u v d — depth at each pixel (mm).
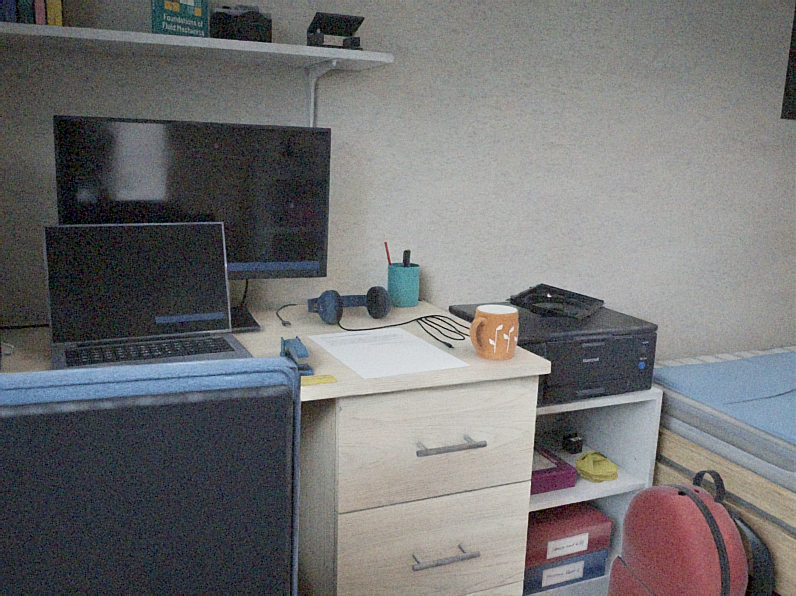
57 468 696
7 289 1521
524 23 1873
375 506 1283
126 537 740
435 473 1319
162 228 1375
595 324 1699
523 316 1759
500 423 1354
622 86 2032
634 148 2092
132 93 1541
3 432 669
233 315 1568
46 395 698
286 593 825
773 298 2448
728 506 1669
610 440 1930
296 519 835
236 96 1627
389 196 1821
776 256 2414
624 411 1872
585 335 1638
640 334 1707
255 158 1486
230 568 790
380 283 1859
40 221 1520
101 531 729
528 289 1852
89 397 710
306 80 1678
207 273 1406
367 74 1736
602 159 2055
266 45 1419
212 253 1413
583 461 1823
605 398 1698
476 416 1330
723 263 2323
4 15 1278
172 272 1378
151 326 1355
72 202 1381
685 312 2300
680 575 1454
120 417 701
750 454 1658
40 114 1480
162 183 1432
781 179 2352
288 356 1308
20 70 1450
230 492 763
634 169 2107
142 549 749
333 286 1810
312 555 1425
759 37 2196
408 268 1749
